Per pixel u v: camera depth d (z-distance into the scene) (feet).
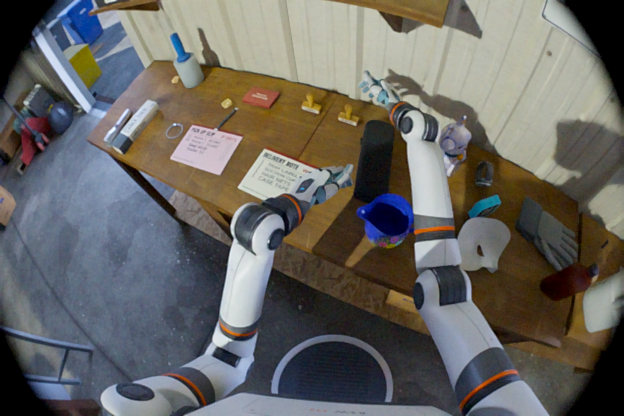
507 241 2.173
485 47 1.782
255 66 3.291
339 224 2.452
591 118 1.501
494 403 0.775
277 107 3.038
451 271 1.512
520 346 3.596
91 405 3.966
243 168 2.752
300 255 4.824
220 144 2.877
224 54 3.306
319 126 2.883
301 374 3.813
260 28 2.698
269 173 2.684
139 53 3.785
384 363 3.779
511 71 1.811
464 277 1.481
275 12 2.377
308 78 3.126
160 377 1.054
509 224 2.305
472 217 2.293
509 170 2.529
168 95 3.346
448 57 2.079
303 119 2.937
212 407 0.805
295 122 2.929
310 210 2.523
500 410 0.744
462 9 1.605
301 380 3.771
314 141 2.811
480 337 1.098
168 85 3.441
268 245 1.443
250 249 1.485
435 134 1.744
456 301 1.429
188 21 2.930
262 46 2.954
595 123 1.541
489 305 2.044
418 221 1.678
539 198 2.373
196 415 0.680
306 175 1.908
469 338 1.122
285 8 2.348
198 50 3.401
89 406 3.870
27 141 7.090
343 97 3.028
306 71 3.055
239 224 1.452
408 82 2.557
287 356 3.938
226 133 2.931
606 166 1.740
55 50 5.487
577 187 2.228
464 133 2.120
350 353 3.886
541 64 1.555
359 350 3.896
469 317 1.252
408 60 2.320
